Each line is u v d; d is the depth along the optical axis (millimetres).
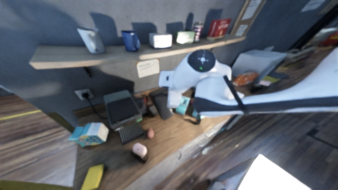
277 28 1600
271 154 1566
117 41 640
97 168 536
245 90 1178
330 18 2337
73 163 1371
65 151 1475
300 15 1691
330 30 3545
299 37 2246
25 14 474
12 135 1662
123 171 552
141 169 559
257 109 232
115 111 531
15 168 1375
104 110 866
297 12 1594
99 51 508
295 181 594
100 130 609
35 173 1326
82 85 691
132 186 645
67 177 1278
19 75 558
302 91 198
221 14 935
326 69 193
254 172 597
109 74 728
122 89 851
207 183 1253
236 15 1037
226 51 1307
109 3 545
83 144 619
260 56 1298
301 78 3249
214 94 281
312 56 4493
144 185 817
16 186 647
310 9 1719
